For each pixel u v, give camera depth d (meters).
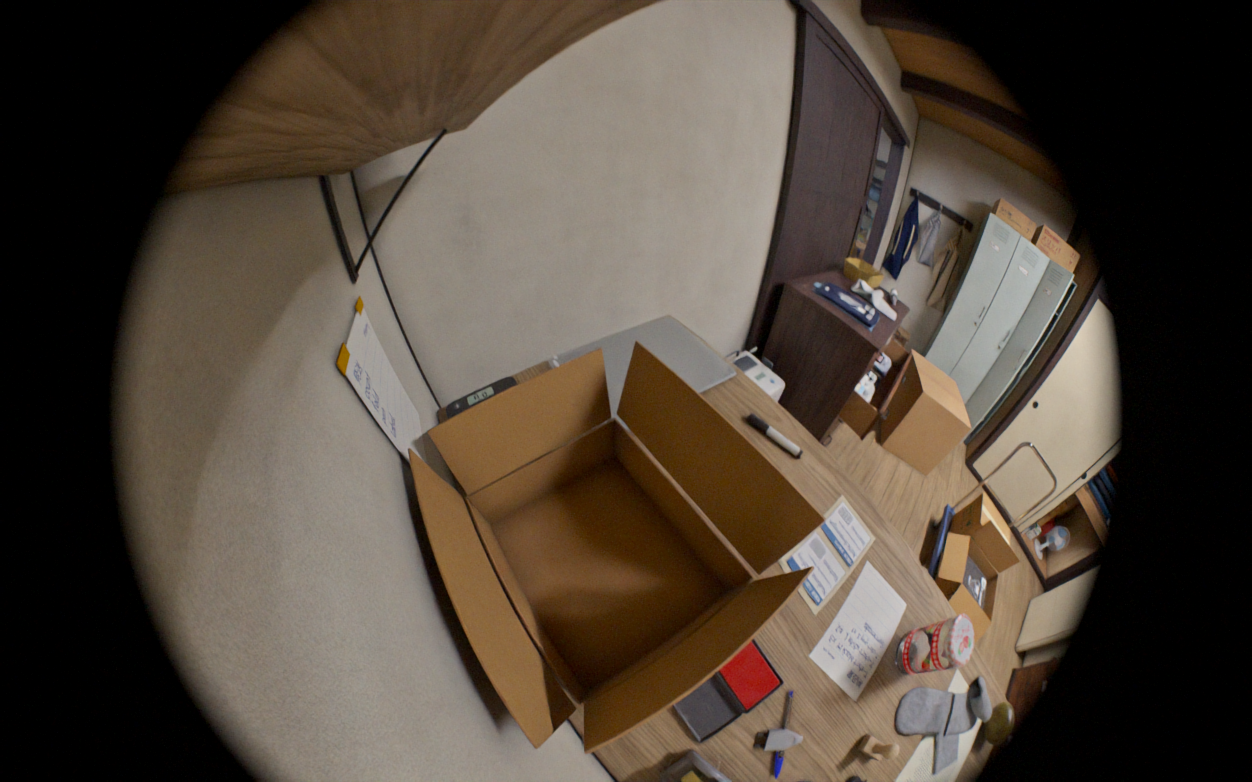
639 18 0.249
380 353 0.317
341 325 0.214
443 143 0.323
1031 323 0.548
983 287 0.907
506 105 0.327
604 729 0.149
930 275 1.583
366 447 0.210
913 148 1.021
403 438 0.311
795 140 0.618
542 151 0.431
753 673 0.289
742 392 0.647
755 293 1.128
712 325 1.108
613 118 0.436
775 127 0.587
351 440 0.184
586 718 0.182
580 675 0.308
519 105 0.338
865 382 1.094
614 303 0.798
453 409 0.596
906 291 1.919
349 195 0.256
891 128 0.788
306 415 0.125
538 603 0.375
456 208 0.426
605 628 0.354
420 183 0.352
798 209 0.871
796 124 0.572
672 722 0.262
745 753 0.211
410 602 0.161
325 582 0.086
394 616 0.131
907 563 0.355
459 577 0.222
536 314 0.691
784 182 0.763
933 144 0.815
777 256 0.981
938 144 0.770
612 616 0.366
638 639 0.343
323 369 0.162
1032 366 0.637
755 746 0.214
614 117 0.434
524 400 0.366
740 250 0.912
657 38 0.300
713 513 0.350
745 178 0.700
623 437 0.469
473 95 0.123
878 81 0.467
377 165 0.278
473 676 0.172
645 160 0.544
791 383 1.248
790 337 1.154
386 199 0.332
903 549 0.376
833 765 0.152
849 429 1.602
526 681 0.186
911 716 0.149
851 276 1.182
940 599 0.280
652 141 0.512
